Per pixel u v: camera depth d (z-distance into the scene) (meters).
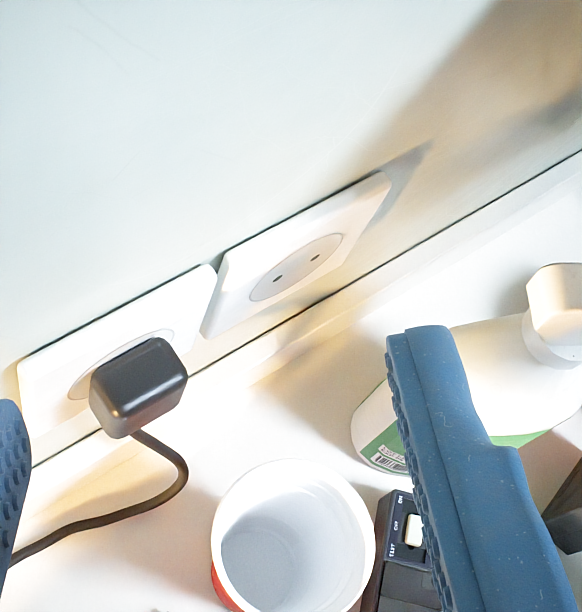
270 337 0.557
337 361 0.616
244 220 0.366
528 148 0.561
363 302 0.581
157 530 0.551
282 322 0.567
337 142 0.353
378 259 0.577
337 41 0.278
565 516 0.566
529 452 0.622
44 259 0.286
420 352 0.158
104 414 0.379
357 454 0.595
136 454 0.562
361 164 0.394
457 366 0.155
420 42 0.317
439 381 0.151
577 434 0.635
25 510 0.508
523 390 0.461
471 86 0.392
